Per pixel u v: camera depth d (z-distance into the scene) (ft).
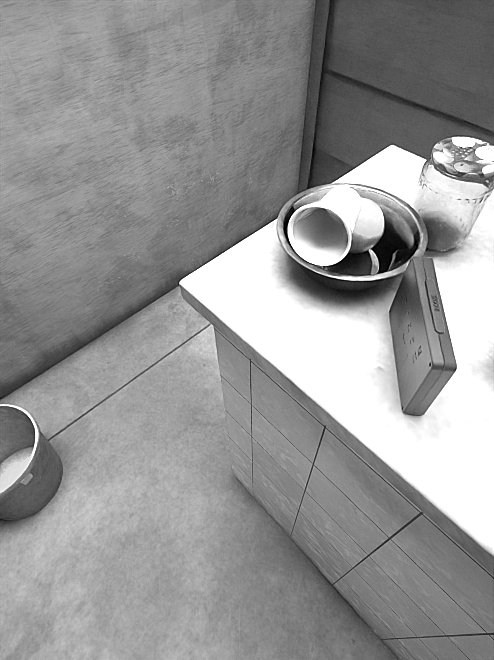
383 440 1.471
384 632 3.165
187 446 4.379
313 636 3.409
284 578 3.650
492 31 3.706
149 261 5.091
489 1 3.613
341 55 4.851
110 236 4.467
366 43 4.564
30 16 2.931
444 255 2.028
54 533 3.905
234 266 2.010
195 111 4.299
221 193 5.277
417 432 1.487
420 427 1.498
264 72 4.635
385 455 1.439
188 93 4.123
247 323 1.797
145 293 5.379
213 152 4.788
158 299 5.632
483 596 1.667
